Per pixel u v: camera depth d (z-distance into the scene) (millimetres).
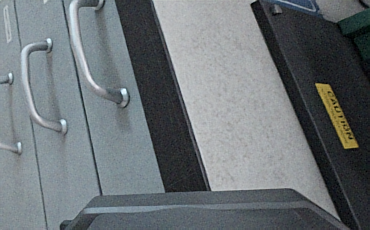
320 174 316
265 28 364
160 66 275
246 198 154
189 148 249
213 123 266
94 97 391
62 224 184
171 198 167
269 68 346
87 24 410
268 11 369
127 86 349
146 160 323
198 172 242
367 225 299
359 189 317
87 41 408
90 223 163
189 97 264
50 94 469
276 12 368
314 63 376
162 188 306
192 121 255
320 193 304
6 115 579
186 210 98
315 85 356
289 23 385
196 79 277
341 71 407
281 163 292
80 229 165
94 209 165
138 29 297
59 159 442
